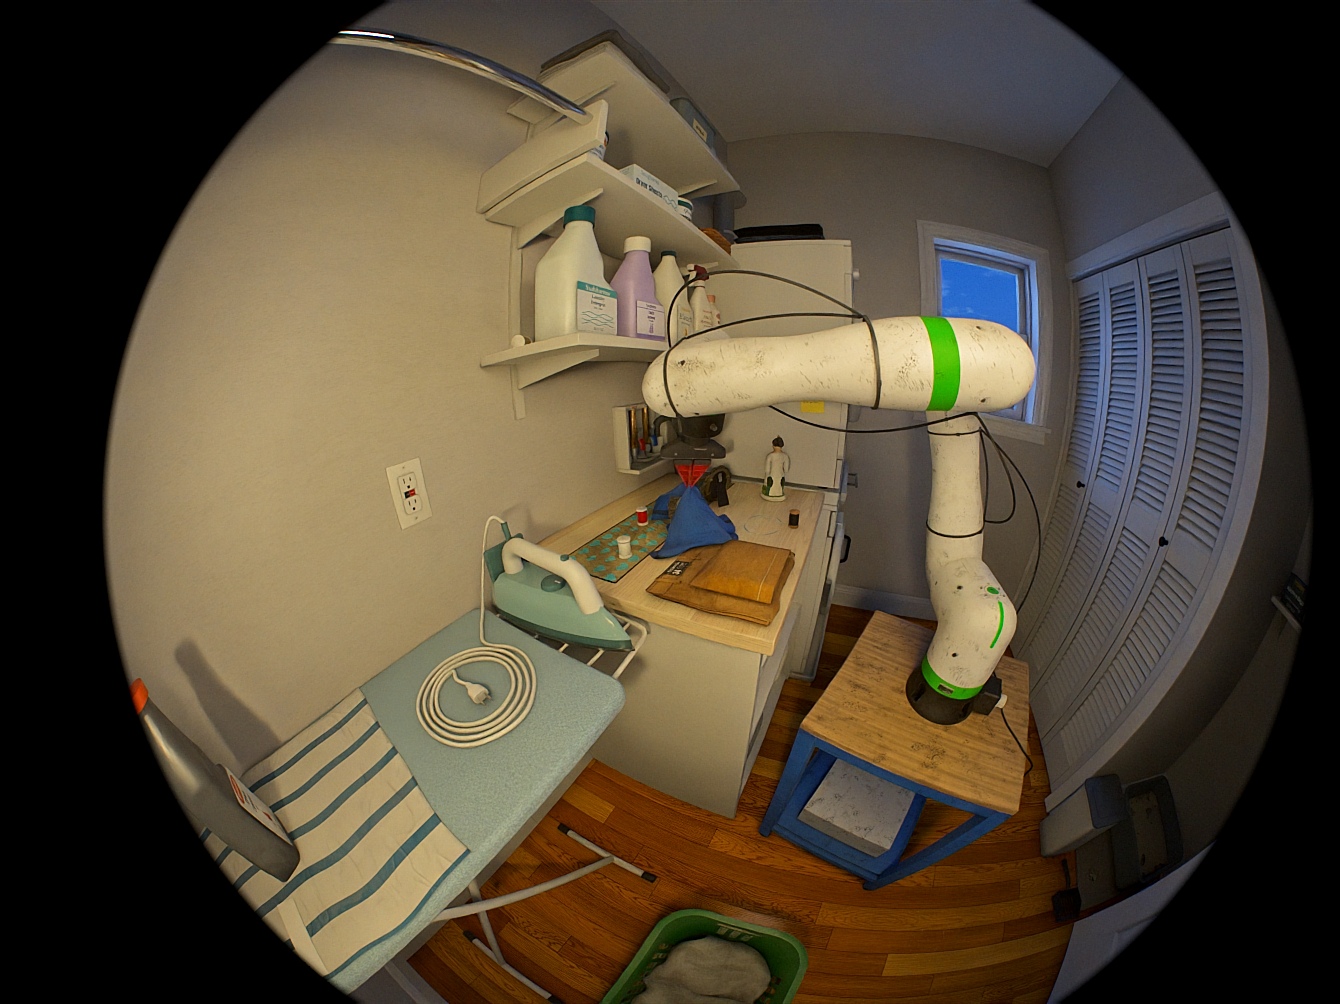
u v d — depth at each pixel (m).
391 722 0.269
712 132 0.618
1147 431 0.502
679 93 0.728
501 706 0.340
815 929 0.434
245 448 0.161
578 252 0.436
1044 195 0.634
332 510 0.322
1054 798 0.513
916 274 1.188
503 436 0.641
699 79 0.669
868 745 0.447
